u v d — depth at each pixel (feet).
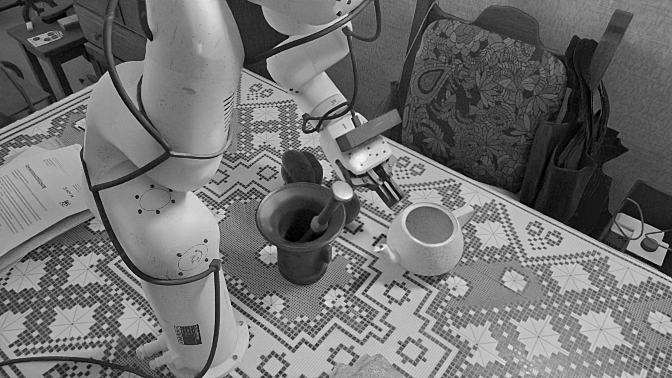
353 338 2.393
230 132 1.576
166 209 1.590
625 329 2.460
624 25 3.240
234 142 3.420
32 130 3.460
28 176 2.974
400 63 5.033
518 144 3.863
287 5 1.379
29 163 3.063
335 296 2.556
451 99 4.032
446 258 2.520
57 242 2.766
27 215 2.761
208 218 1.669
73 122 3.543
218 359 2.212
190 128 1.407
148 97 1.387
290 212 2.534
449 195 3.102
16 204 2.820
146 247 1.558
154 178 1.502
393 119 2.642
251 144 3.413
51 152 3.192
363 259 2.732
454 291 2.594
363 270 2.680
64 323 2.412
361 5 1.729
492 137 3.971
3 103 4.122
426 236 2.822
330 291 2.577
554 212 3.646
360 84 5.568
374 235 2.853
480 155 4.123
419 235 2.826
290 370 2.269
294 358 2.311
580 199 3.675
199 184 1.552
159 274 1.609
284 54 2.461
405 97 4.554
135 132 1.453
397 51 4.970
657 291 2.625
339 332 2.411
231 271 2.653
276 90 3.859
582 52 3.409
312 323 2.443
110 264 2.667
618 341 2.410
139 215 1.586
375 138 2.742
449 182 3.187
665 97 3.643
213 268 1.752
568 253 2.788
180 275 1.641
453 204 3.048
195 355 2.117
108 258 2.699
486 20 3.795
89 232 2.822
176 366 2.196
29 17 9.133
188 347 2.063
